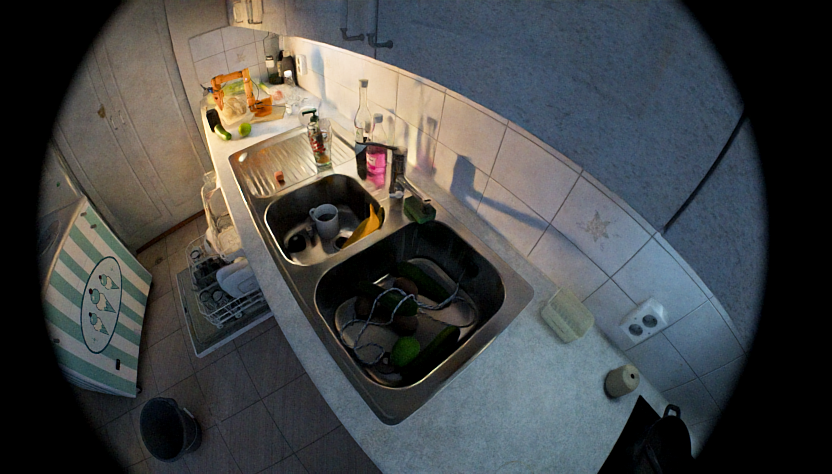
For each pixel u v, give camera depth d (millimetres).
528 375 514
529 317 607
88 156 858
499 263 701
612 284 513
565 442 407
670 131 116
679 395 382
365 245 707
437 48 247
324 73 1123
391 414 454
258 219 735
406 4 238
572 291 627
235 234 971
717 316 280
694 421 328
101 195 1064
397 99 832
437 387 494
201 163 1592
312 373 494
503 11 169
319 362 511
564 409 458
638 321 443
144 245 1582
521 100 209
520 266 703
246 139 1019
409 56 283
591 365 522
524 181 613
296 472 918
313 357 516
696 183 113
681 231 136
